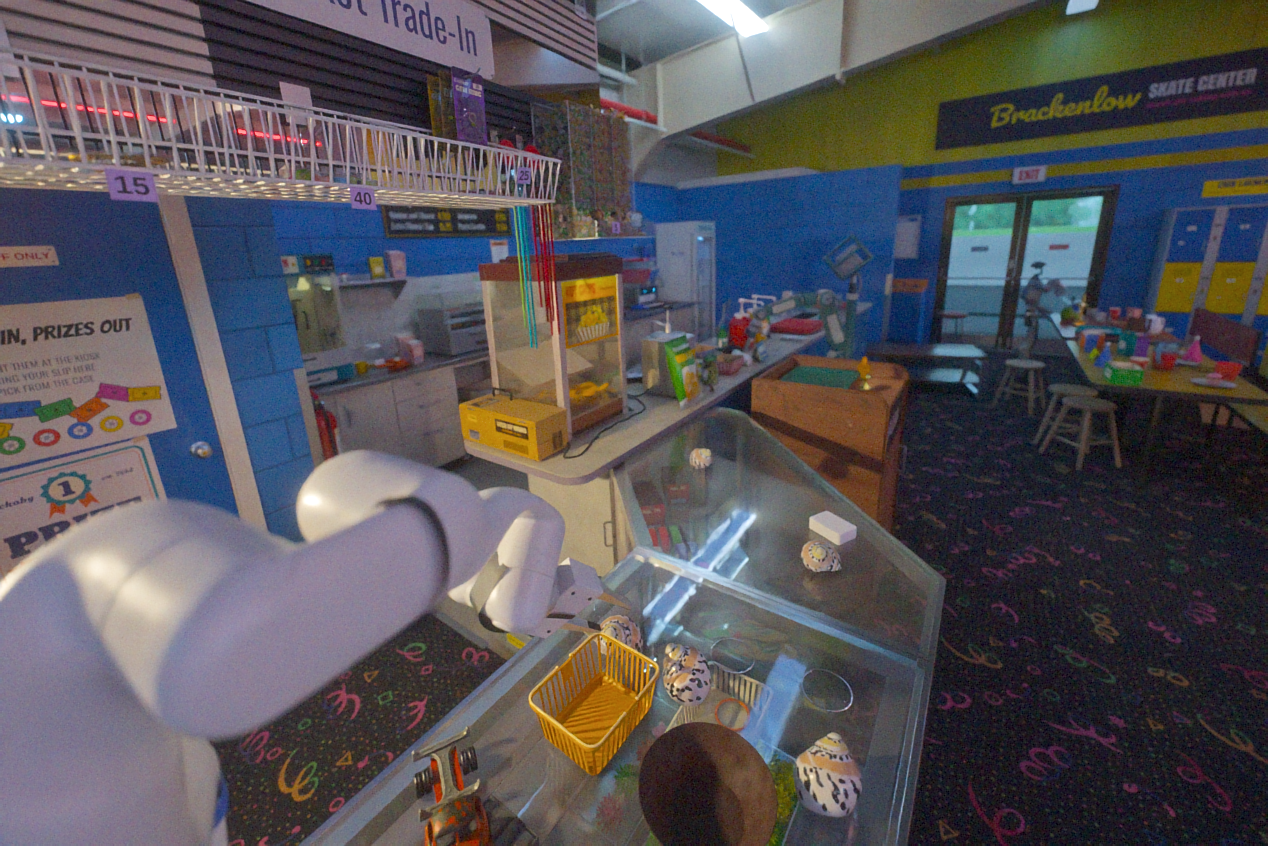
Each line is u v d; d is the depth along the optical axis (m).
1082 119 6.031
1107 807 1.487
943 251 7.184
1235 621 2.151
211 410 1.992
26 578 0.256
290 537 2.267
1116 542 2.717
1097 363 3.424
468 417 1.835
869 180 5.781
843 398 2.039
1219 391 2.827
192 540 0.259
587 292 1.811
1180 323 5.630
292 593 0.242
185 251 1.849
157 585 0.236
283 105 0.872
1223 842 1.391
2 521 1.578
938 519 3.006
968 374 5.405
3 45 0.609
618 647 0.837
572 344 1.776
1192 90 5.481
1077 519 2.944
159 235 1.800
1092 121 5.985
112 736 0.250
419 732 1.813
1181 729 1.705
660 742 0.704
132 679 0.222
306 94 0.900
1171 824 1.438
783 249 6.538
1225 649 2.013
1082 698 1.832
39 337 1.598
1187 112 5.537
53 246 1.601
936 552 2.699
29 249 1.560
